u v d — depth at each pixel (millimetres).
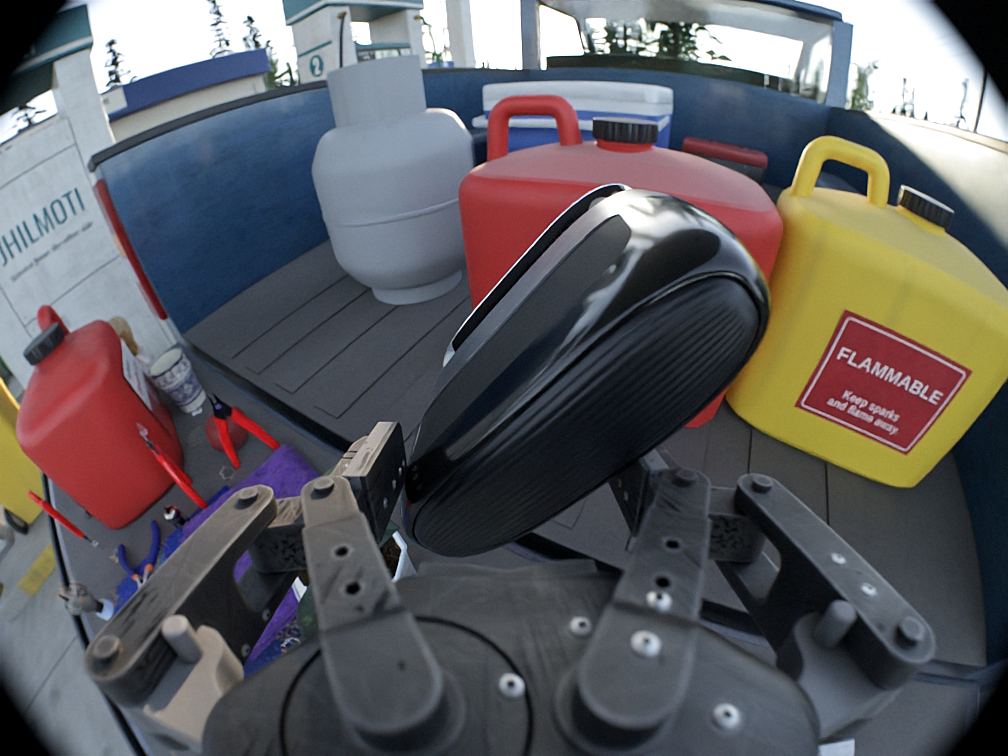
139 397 395
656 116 839
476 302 469
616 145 338
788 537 58
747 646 265
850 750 151
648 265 72
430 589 56
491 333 132
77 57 646
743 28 1524
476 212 376
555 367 81
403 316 713
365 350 642
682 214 79
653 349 72
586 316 79
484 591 55
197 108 4251
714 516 75
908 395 274
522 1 1509
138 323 1541
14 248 779
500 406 91
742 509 74
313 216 1029
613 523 385
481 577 59
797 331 339
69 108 756
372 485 94
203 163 668
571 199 320
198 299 792
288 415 593
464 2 2781
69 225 1016
